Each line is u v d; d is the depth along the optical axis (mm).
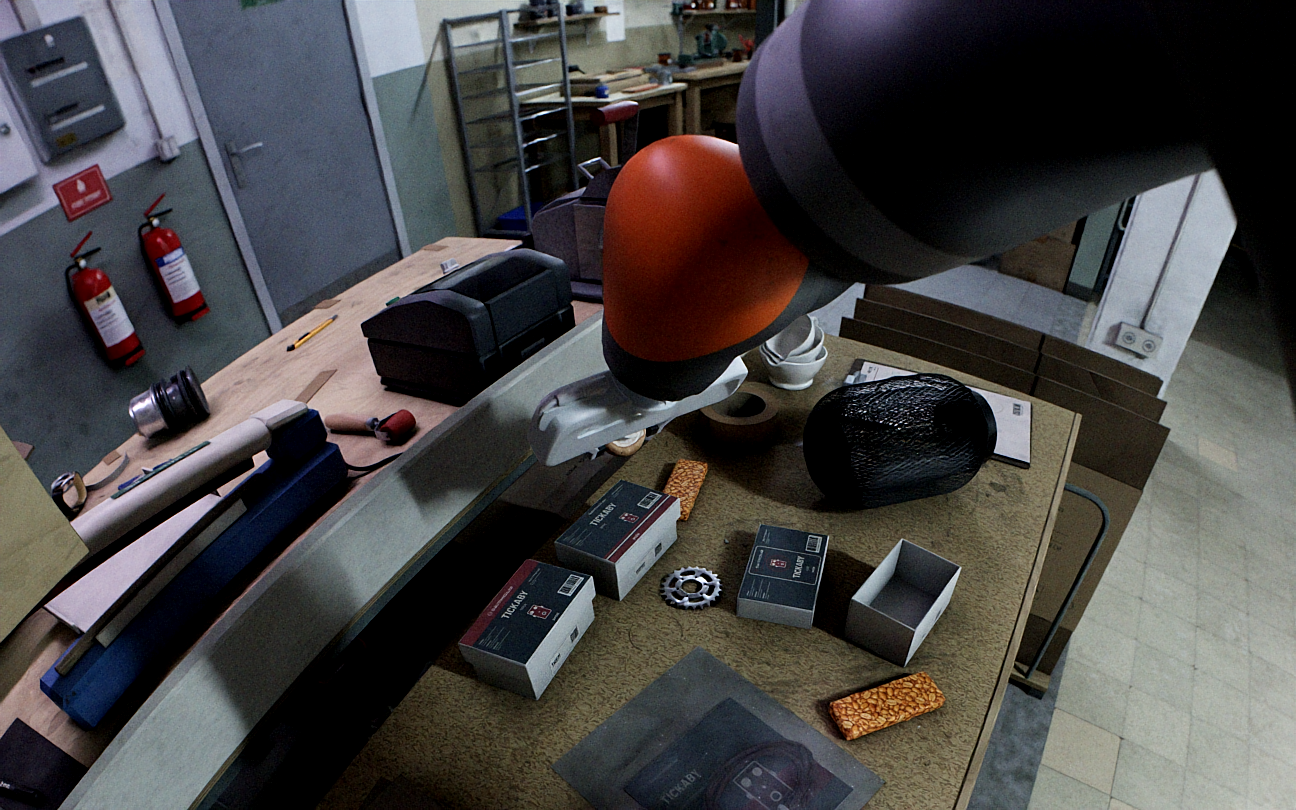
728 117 3958
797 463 930
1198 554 2112
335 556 603
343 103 2126
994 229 214
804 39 174
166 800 521
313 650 627
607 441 572
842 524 865
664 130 3681
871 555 837
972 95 161
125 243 1718
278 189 2145
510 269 820
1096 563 1460
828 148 198
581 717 707
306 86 1931
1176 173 176
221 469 625
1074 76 150
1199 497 2295
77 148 1331
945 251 231
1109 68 145
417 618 1400
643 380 458
